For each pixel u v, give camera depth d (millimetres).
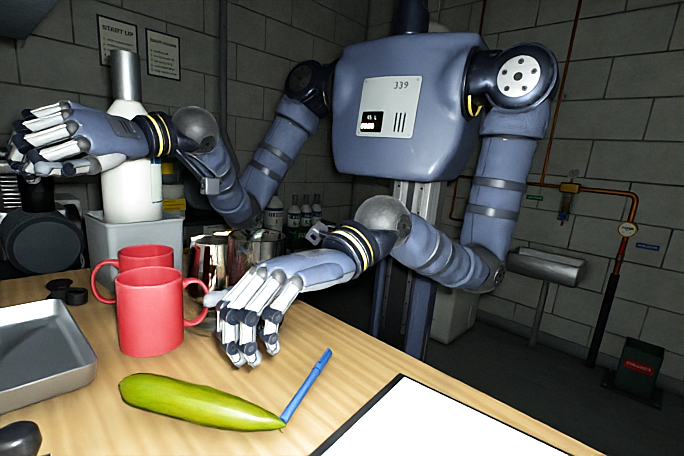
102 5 1797
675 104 1857
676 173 1884
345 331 568
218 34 2236
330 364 476
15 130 393
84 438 331
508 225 617
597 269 2175
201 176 526
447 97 637
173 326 473
